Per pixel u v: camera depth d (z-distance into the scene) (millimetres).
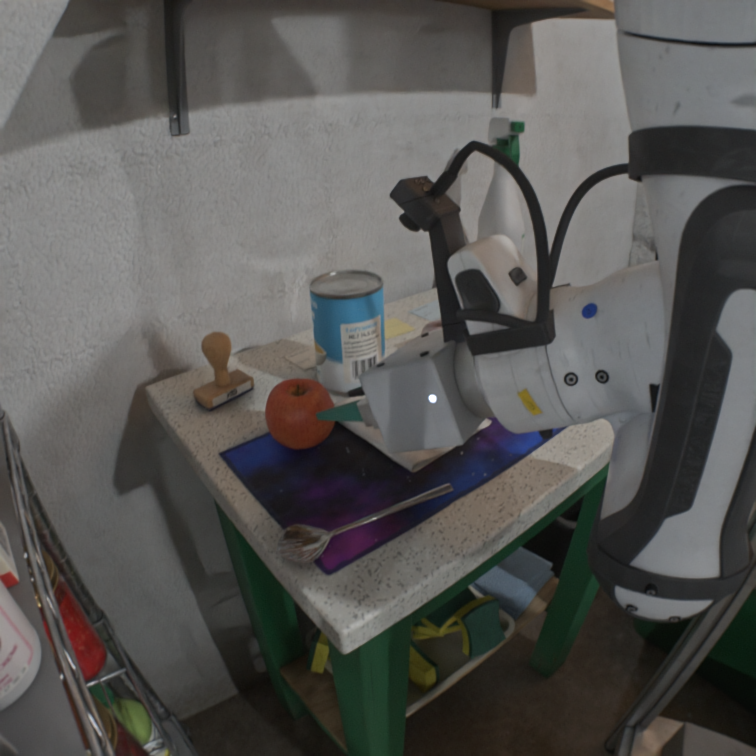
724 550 222
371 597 350
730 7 137
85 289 544
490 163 851
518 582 930
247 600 754
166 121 525
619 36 190
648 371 265
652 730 711
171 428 536
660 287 261
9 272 479
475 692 976
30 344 523
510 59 786
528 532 565
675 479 218
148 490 690
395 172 742
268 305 702
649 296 263
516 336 299
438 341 383
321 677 797
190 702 903
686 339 190
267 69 568
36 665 227
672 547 234
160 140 531
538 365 303
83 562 659
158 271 591
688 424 203
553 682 974
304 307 738
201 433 521
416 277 847
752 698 808
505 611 889
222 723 914
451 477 455
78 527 638
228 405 565
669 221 190
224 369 559
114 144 501
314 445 487
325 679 794
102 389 599
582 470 461
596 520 299
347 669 479
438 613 784
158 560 741
